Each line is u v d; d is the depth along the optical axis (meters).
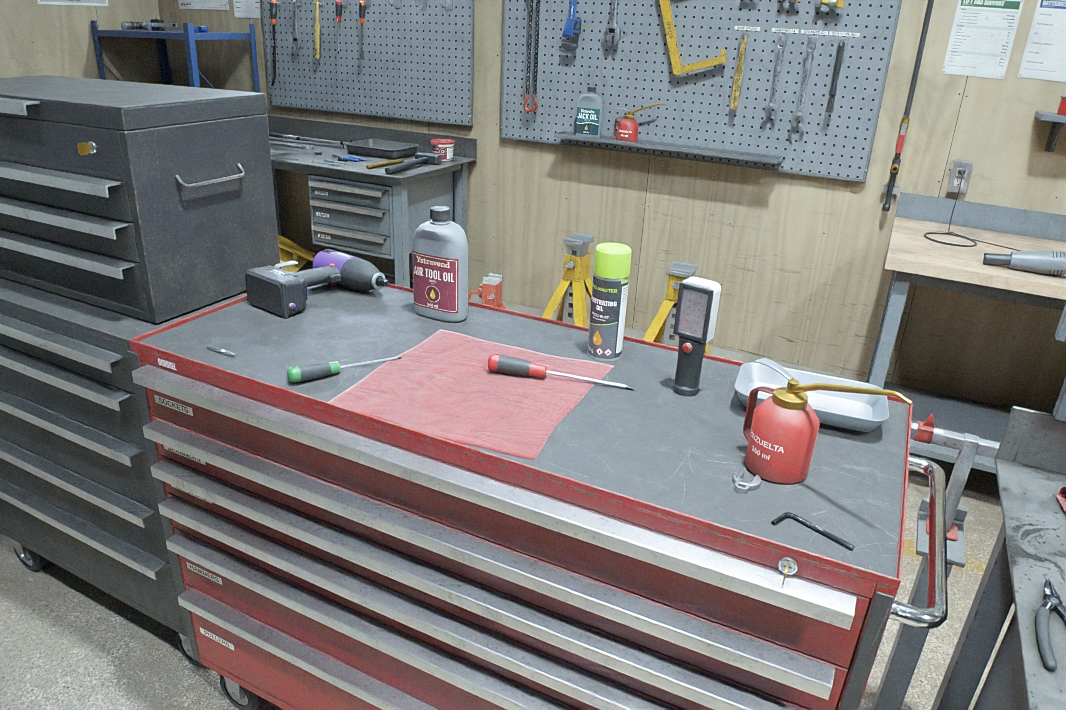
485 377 1.300
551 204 3.706
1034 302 2.314
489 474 1.073
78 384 1.528
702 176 3.320
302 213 4.475
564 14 3.303
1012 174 2.775
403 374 1.297
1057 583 0.965
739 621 0.965
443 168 3.520
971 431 2.821
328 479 1.242
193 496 1.451
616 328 1.364
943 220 2.912
